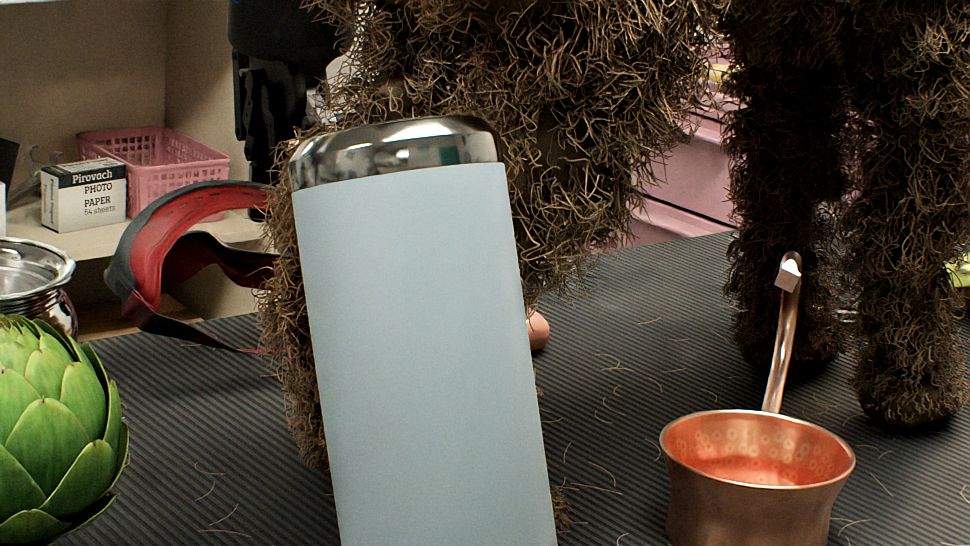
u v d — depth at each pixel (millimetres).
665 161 2083
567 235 806
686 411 1037
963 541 881
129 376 1031
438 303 602
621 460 960
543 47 766
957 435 1024
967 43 940
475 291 608
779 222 1056
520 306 629
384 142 601
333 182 607
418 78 850
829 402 1066
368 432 606
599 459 960
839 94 1026
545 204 772
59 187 2480
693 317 1209
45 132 2724
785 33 921
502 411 610
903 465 975
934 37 930
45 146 2730
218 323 1133
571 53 770
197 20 2724
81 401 694
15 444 670
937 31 921
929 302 993
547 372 1086
